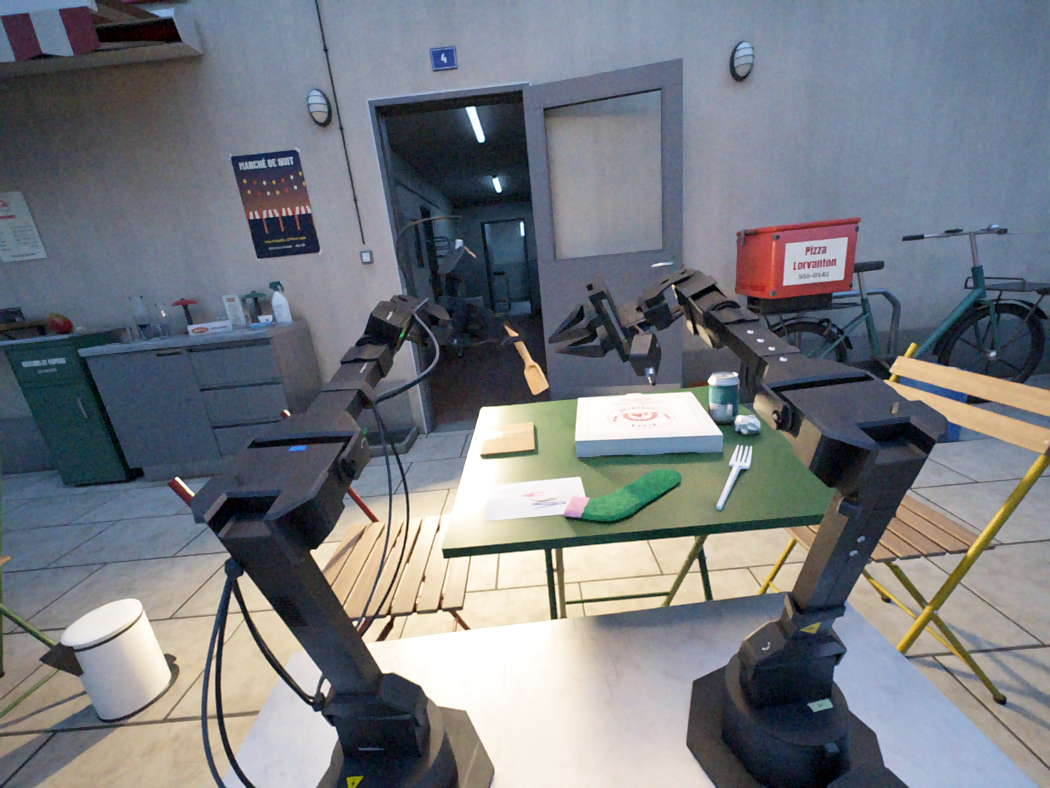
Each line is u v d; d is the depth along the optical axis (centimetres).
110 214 280.8
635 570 163.9
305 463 34.7
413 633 145.4
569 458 95.0
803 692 49.0
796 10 253.4
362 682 42.4
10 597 185.7
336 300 297.9
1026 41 259.0
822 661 47.9
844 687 58.8
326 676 42.1
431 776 46.8
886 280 298.0
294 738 59.6
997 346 262.9
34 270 290.1
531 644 70.5
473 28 254.2
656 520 70.1
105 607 129.9
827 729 46.4
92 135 267.8
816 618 42.1
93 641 118.3
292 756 57.3
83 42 196.6
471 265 64.6
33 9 192.9
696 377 314.8
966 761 49.4
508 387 427.7
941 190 282.0
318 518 32.6
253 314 300.0
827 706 48.6
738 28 255.6
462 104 276.4
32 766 115.4
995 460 212.3
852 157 275.9
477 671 66.7
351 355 50.2
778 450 88.9
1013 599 134.8
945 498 187.4
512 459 97.4
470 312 66.1
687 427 94.5
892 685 58.4
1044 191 282.9
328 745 58.2
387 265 291.7
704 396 125.2
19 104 262.7
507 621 146.3
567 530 69.9
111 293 294.9
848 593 41.3
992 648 120.4
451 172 673.0
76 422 278.6
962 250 292.9
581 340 70.0
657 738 55.0
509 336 70.8
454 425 337.5
